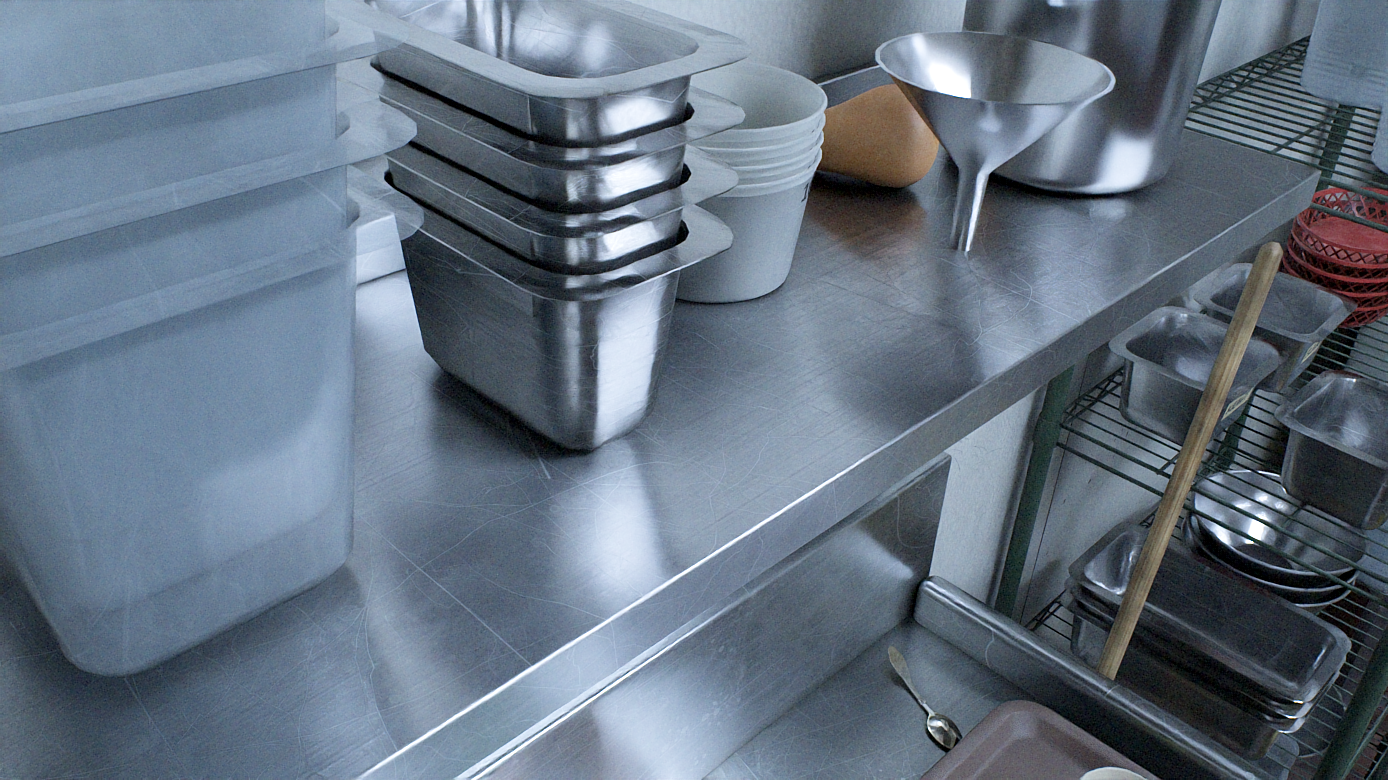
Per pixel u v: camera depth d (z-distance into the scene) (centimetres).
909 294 68.2
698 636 104.9
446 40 45.5
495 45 55.2
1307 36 156.7
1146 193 82.5
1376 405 137.0
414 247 54.1
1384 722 244.3
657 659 101.6
